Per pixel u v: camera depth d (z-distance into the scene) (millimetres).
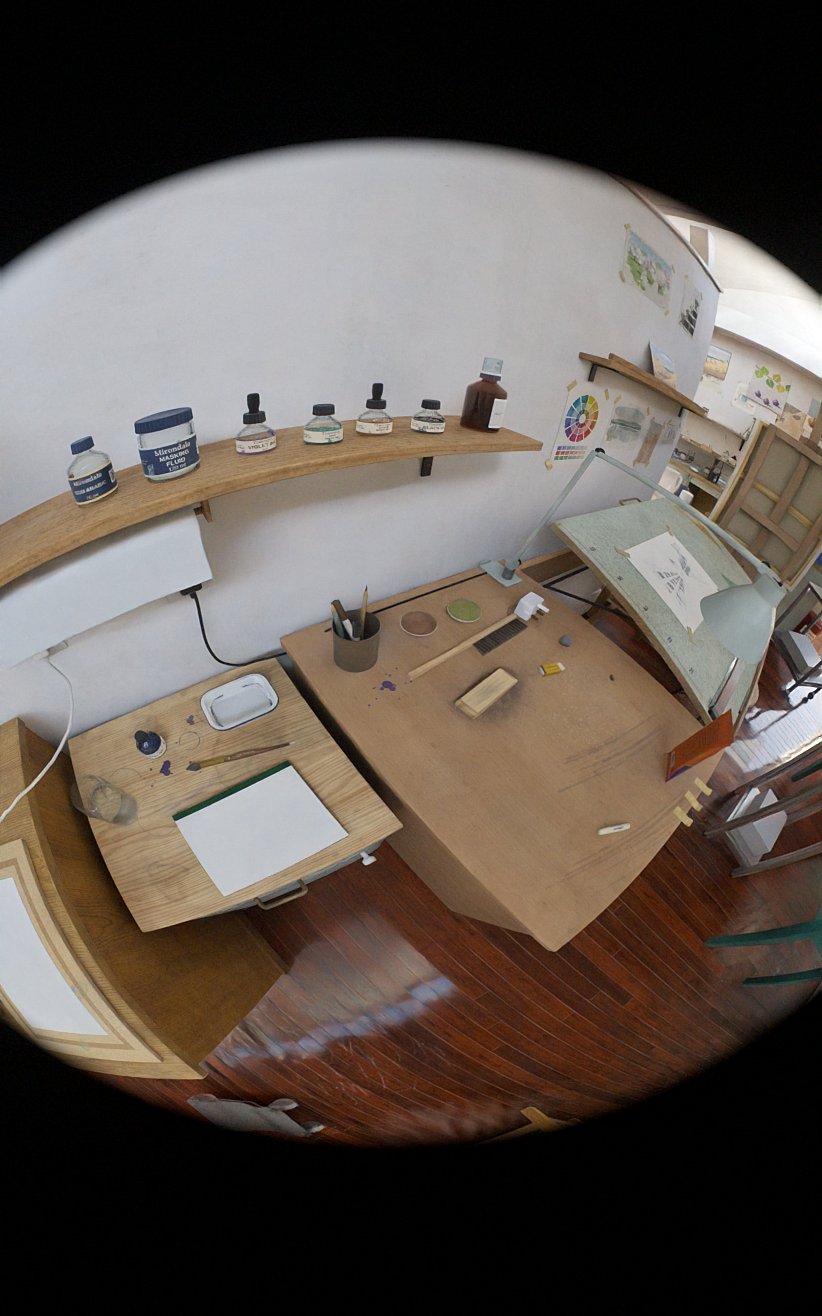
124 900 364
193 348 260
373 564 760
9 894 200
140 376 252
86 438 219
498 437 461
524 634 790
